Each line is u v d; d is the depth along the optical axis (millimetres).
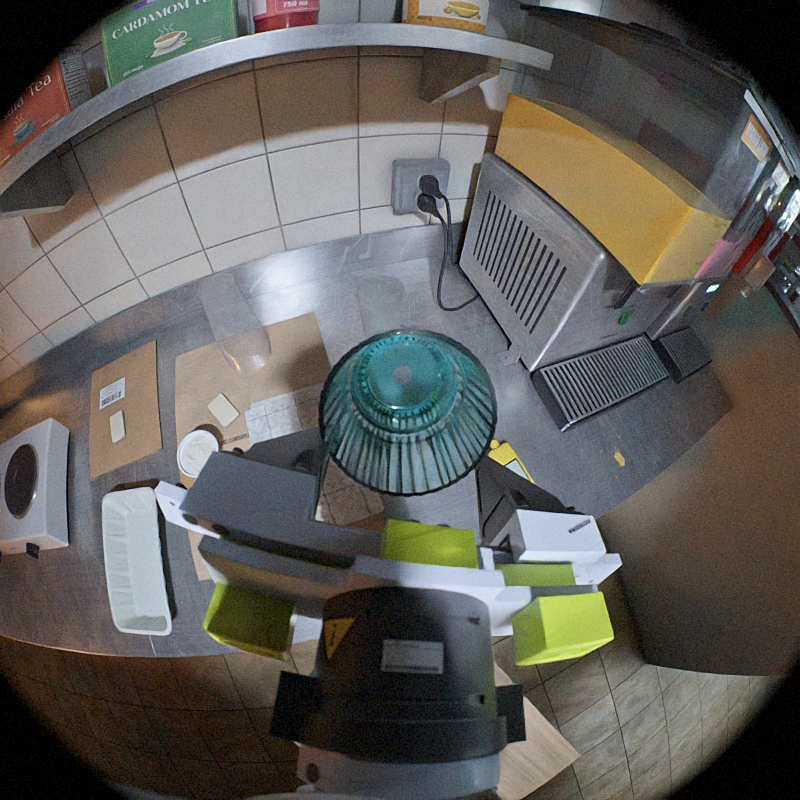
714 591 634
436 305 649
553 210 372
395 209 553
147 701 759
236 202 453
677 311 534
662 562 913
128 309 513
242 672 945
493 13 240
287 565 88
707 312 611
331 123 390
